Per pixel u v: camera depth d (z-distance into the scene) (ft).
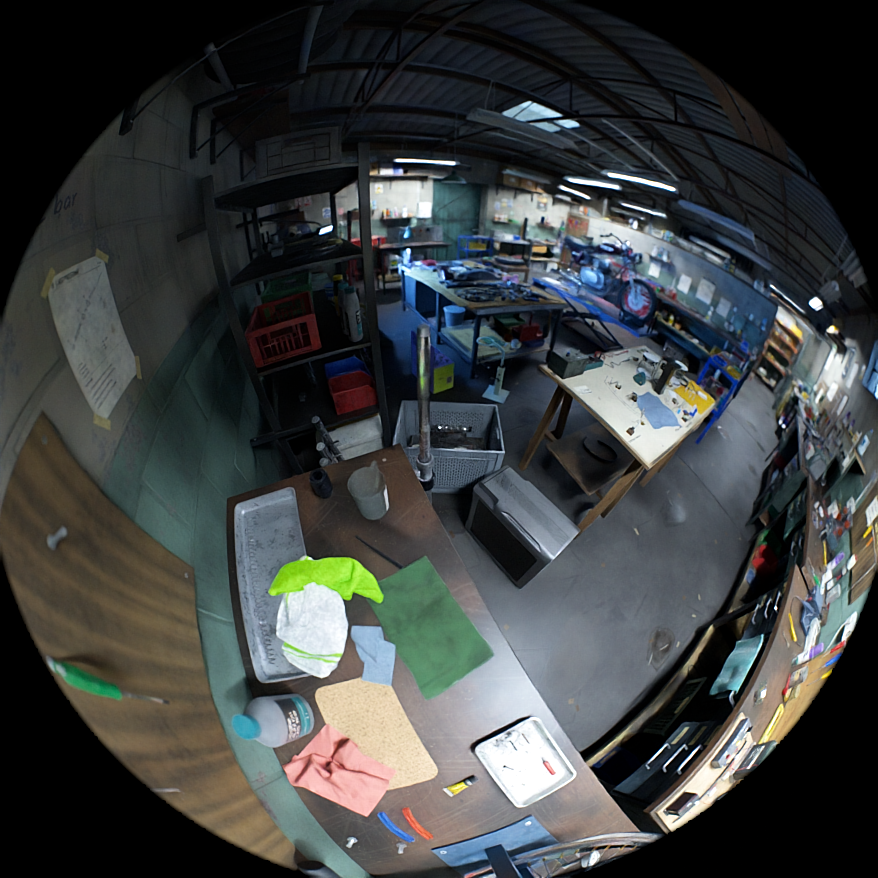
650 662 3.053
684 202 6.278
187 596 1.108
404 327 11.406
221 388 2.922
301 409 4.592
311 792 0.624
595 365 4.581
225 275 2.185
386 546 2.191
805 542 1.506
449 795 0.758
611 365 4.816
